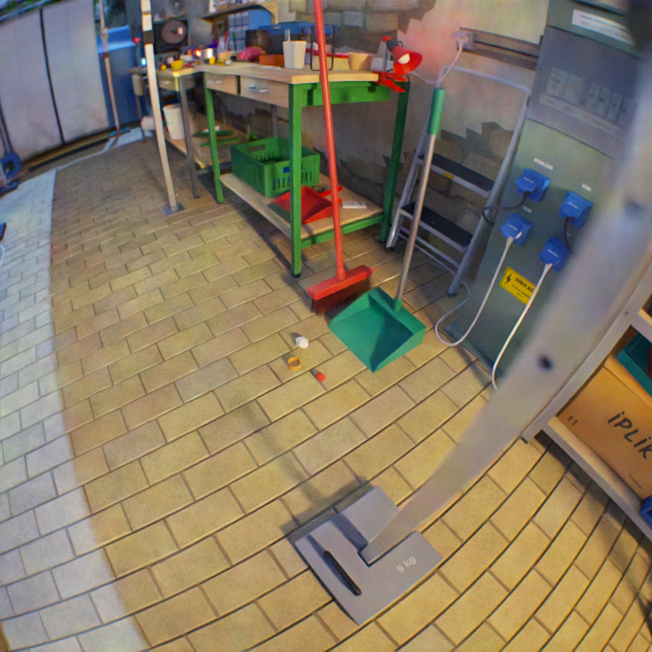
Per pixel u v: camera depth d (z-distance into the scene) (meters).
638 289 0.530
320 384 1.113
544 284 0.885
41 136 2.750
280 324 1.281
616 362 0.702
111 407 0.997
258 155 1.816
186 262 1.534
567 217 0.697
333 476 0.899
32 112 2.507
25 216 1.961
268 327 1.269
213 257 1.557
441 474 0.308
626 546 0.674
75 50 2.364
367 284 1.393
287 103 0.980
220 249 1.607
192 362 1.144
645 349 0.688
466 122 1.163
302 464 0.924
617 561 0.649
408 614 0.640
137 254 1.573
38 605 0.526
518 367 0.191
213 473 0.885
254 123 2.502
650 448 0.619
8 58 1.907
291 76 0.855
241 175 1.729
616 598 0.566
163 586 0.654
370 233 1.736
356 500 0.820
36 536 0.665
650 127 0.081
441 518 0.816
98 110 2.996
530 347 0.179
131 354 1.158
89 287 1.407
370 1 1.162
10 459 0.810
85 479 0.820
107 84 3.061
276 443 0.961
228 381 1.104
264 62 1.143
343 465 0.922
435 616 0.633
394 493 0.866
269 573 0.710
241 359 1.163
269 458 0.928
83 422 0.947
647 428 0.620
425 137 1.265
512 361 1.093
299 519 0.813
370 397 1.080
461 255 1.497
